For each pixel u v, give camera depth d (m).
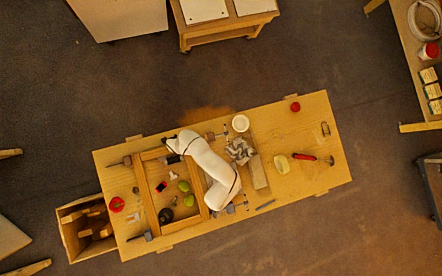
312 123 1.650
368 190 2.525
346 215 2.461
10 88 2.009
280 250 2.314
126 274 2.062
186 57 2.288
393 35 2.721
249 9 1.824
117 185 1.406
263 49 2.431
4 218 1.915
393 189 2.578
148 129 2.181
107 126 2.121
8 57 2.022
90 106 2.108
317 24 2.560
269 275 2.278
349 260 2.431
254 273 2.255
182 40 1.957
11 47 2.032
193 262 2.166
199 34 1.849
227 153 1.510
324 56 2.547
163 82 2.234
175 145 1.163
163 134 1.472
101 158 1.401
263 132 1.584
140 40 2.225
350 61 2.598
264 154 1.575
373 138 2.580
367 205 2.510
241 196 1.529
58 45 2.098
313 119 1.654
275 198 1.567
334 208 2.443
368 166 2.545
